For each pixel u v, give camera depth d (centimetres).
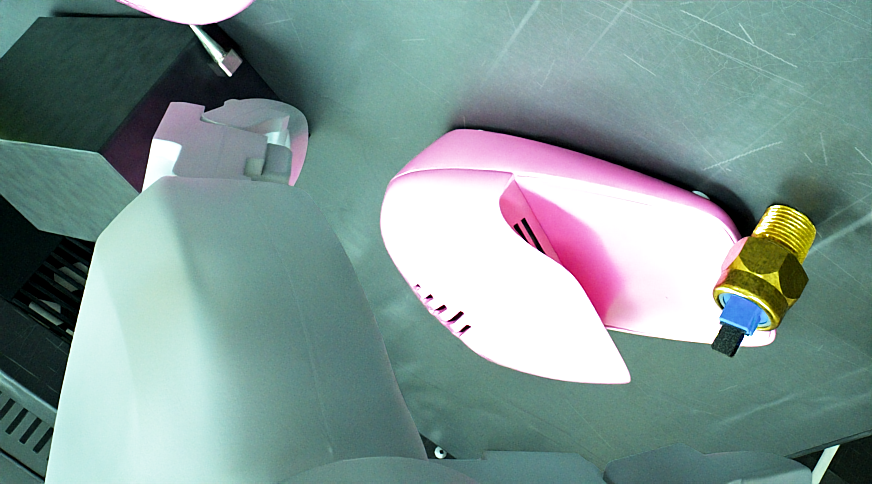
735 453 26.4
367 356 21.0
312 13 50.7
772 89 38.8
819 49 36.3
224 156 26.7
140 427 20.0
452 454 87.1
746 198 44.1
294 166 32.3
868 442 145.7
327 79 54.4
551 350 48.5
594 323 47.0
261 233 22.5
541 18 42.5
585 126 46.2
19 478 98.1
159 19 58.3
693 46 39.3
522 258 45.6
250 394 19.5
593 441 70.4
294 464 18.7
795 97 38.5
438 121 51.9
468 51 46.6
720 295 42.2
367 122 55.4
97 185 55.6
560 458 23.8
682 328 50.9
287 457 18.7
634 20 39.9
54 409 89.1
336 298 21.6
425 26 46.8
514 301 46.7
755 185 43.2
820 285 45.8
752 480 25.0
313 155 61.3
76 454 22.8
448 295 47.9
